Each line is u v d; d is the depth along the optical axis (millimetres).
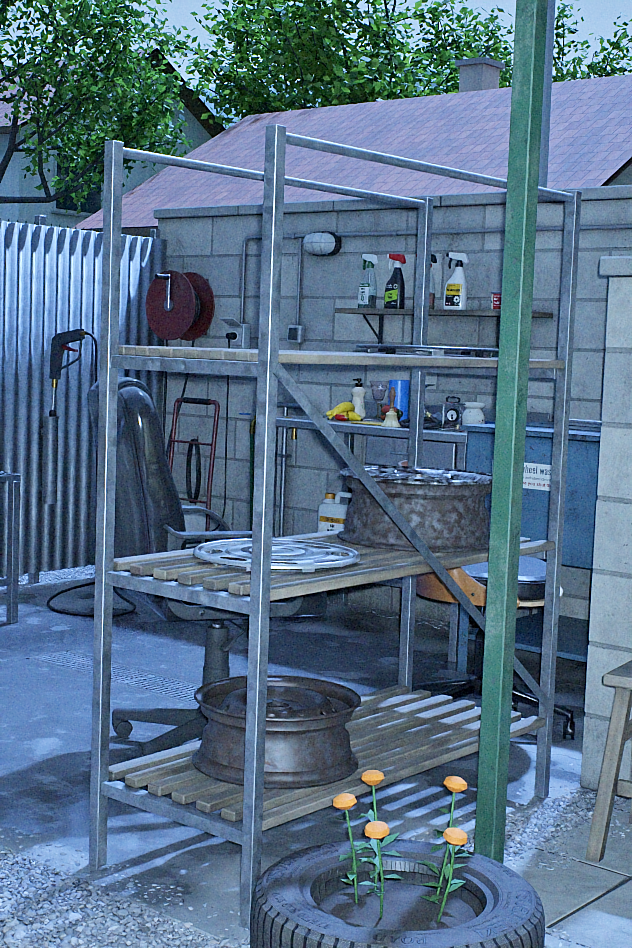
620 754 3230
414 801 3620
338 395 6336
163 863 3130
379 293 6154
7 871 3055
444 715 3694
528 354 2909
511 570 2933
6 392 6303
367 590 6279
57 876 3027
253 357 2765
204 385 6893
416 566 3141
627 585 3668
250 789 2769
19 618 5749
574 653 4789
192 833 3326
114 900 2918
